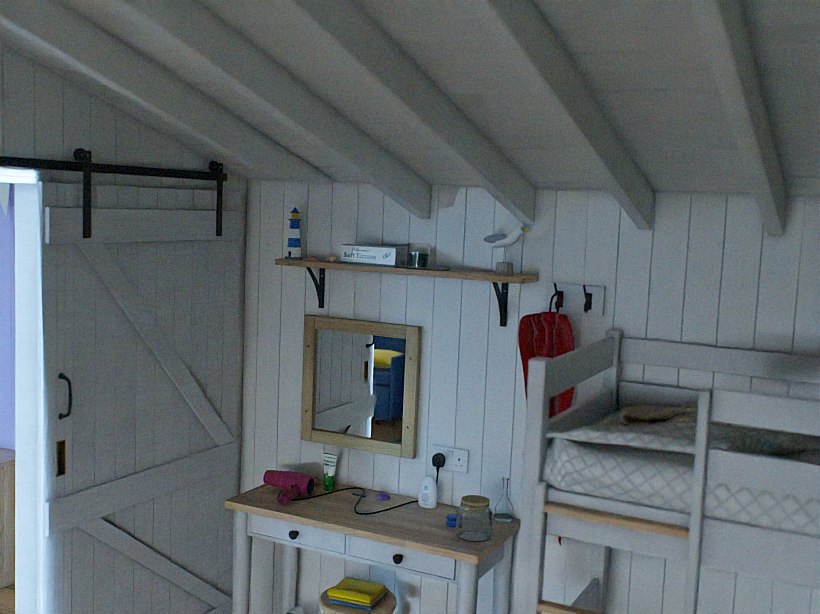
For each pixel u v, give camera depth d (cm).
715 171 280.6
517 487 338.9
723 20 169.2
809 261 289.7
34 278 294.9
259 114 300.1
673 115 244.8
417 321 352.2
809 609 297.6
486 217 336.5
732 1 175.6
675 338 309.6
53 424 297.9
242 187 379.9
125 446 327.3
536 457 247.1
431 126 250.2
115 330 318.3
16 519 306.7
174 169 338.5
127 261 320.5
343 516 332.6
